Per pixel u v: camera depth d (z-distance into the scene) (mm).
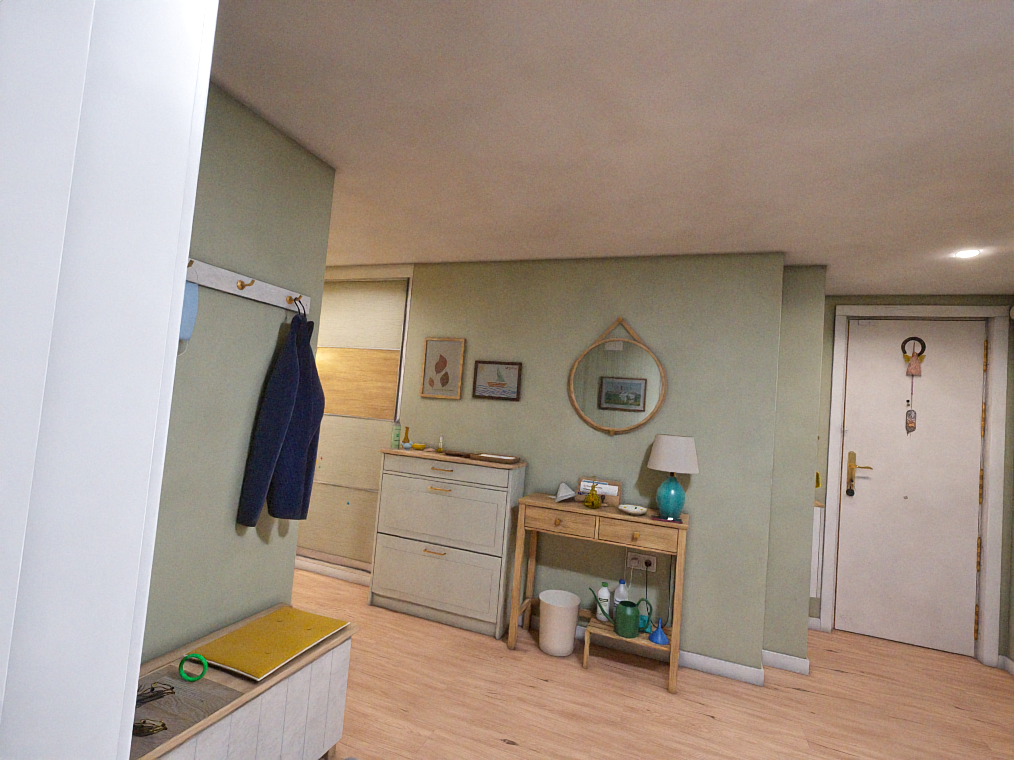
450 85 1430
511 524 2754
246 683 1352
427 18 1186
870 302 3196
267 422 1686
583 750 1850
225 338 1599
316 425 1814
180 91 246
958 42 1127
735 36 1163
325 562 3428
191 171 261
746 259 2602
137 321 234
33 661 204
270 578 1834
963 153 1555
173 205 246
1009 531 2865
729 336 2602
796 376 2697
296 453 1723
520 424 2978
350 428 3452
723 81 1319
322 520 3476
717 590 2529
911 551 3080
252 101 1592
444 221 2513
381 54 1324
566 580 2807
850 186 1820
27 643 202
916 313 3094
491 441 3036
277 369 1718
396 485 2965
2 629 186
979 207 1899
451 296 3215
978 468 2996
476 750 1803
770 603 2658
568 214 2294
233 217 1599
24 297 186
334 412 3511
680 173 1828
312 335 1960
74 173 207
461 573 2768
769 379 2519
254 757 1377
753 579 2476
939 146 1529
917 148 1549
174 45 242
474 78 1390
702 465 2600
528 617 2816
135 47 226
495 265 3119
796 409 2685
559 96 1439
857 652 2880
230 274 1584
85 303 214
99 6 212
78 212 209
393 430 3053
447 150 1801
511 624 2585
